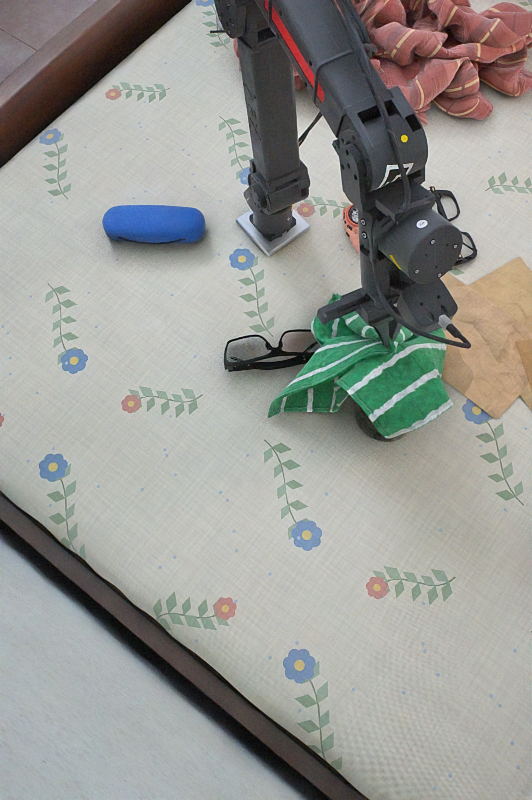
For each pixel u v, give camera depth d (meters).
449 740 0.781
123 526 0.883
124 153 1.116
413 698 0.800
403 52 1.092
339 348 0.894
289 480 0.903
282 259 1.034
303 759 0.859
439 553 0.864
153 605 0.860
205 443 0.924
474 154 1.110
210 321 0.994
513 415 0.933
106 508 0.891
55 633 0.642
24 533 0.973
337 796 0.843
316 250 1.039
